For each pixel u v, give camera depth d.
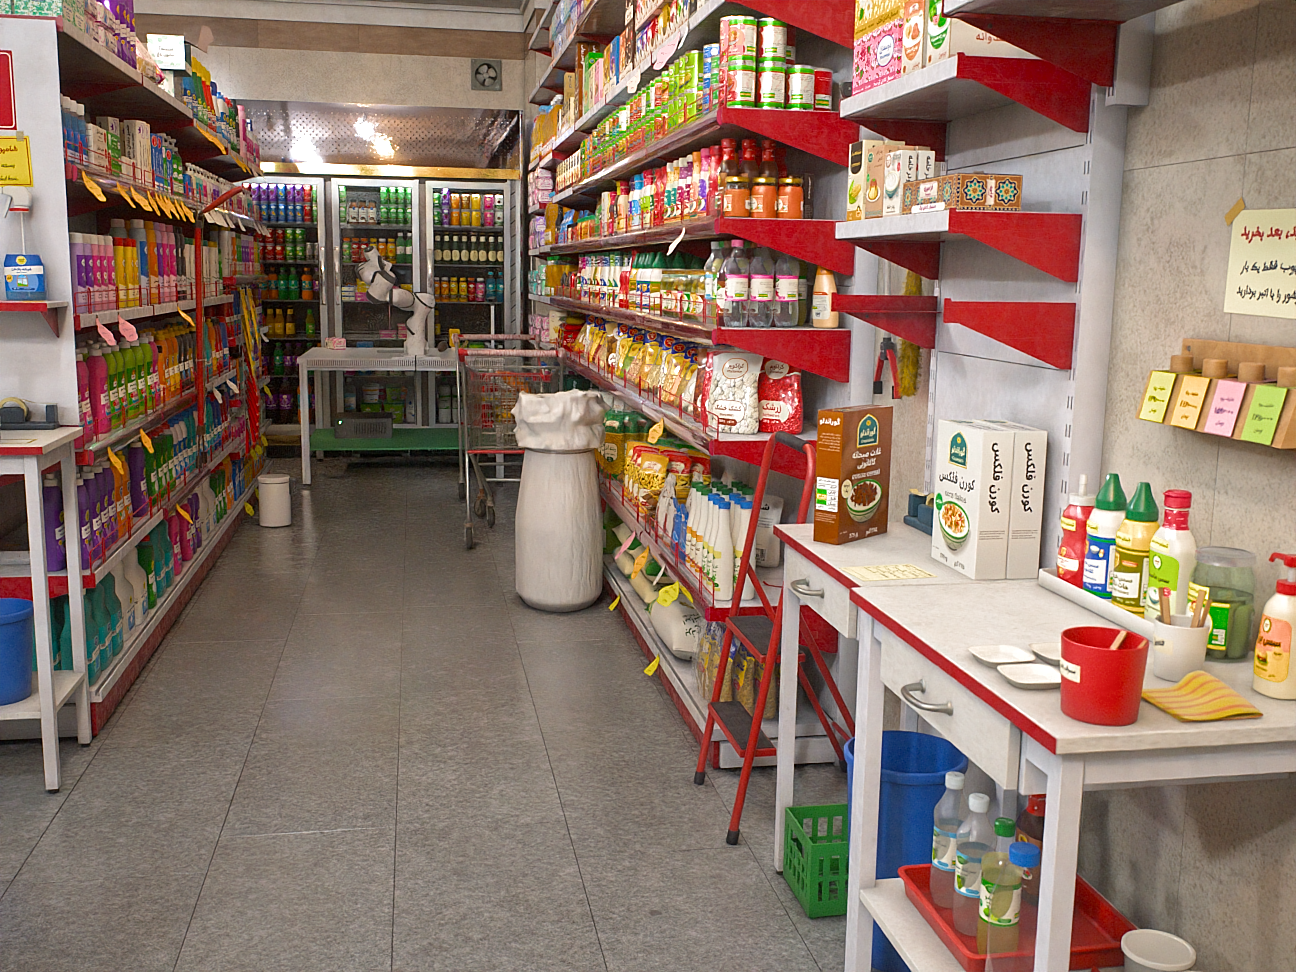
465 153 8.776
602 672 4.259
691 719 3.693
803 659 2.959
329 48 9.214
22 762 3.412
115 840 2.958
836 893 2.758
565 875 2.821
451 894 2.727
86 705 3.504
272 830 3.023
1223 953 1.893
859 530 2.590
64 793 3.216
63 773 3.342
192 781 3.304
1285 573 1.746
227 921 2.600
